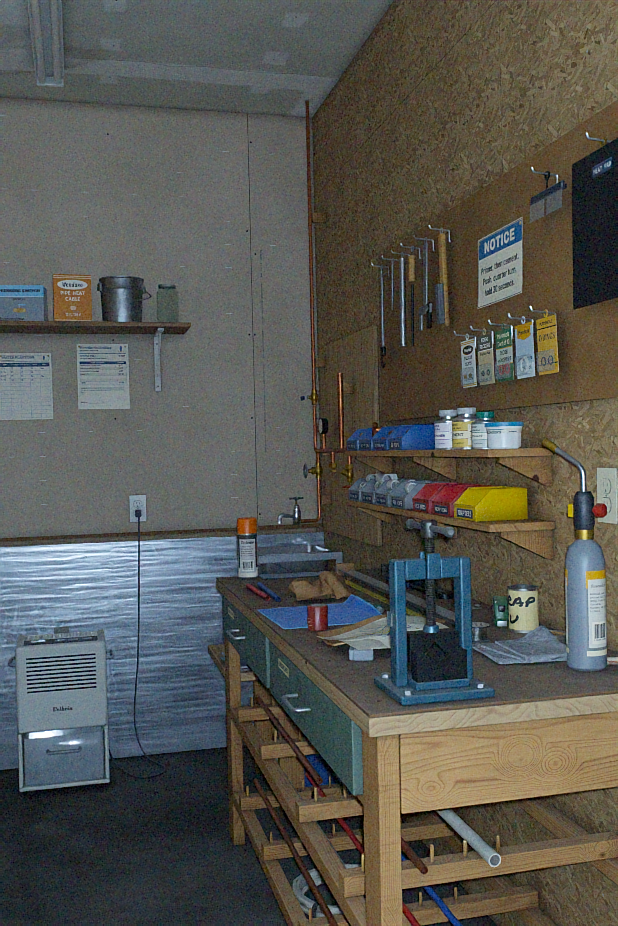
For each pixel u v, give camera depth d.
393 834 1.504
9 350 3.801
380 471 3.182
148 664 3.923
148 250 3.933
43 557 3.814
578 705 1.561
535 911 2.195
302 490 4.108
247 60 3.479
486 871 1.786
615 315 1.807
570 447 2.026
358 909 1.675
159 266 3.945
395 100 3.046
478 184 2.445
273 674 2.224
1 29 3.172
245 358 4.039
